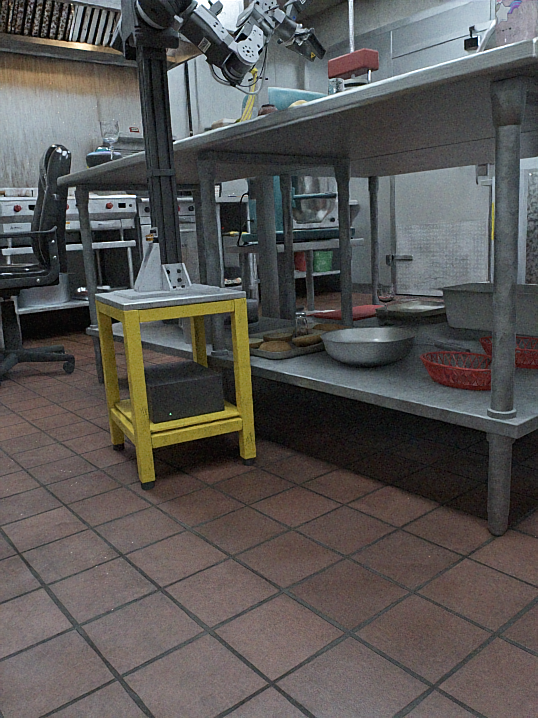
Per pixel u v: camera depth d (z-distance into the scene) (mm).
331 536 1221
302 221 3081
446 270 4884
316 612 978
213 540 1232
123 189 2576
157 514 1362
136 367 1433
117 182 2478
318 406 2127
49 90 4332
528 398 1239
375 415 1989
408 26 4745
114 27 4261
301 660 869
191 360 1807
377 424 1897
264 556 1160
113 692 823
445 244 4847
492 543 1156
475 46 4303
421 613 959
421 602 987
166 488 1502
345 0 5163
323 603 1001
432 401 1257
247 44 1391
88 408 2263
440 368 1474
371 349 1516
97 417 2141
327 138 1601
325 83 5542
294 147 1742
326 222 5424
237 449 1748
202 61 5096
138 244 4210
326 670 845
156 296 1510
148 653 900
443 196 4784
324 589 1041
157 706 794
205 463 1653
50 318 4555
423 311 2404
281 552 1171
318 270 5601
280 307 2904
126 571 1131
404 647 883
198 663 874
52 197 2677
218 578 1093
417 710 763
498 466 1144
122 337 2348
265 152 1817
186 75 4978
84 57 4418
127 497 1460
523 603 966
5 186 4232
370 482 1470
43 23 3984
